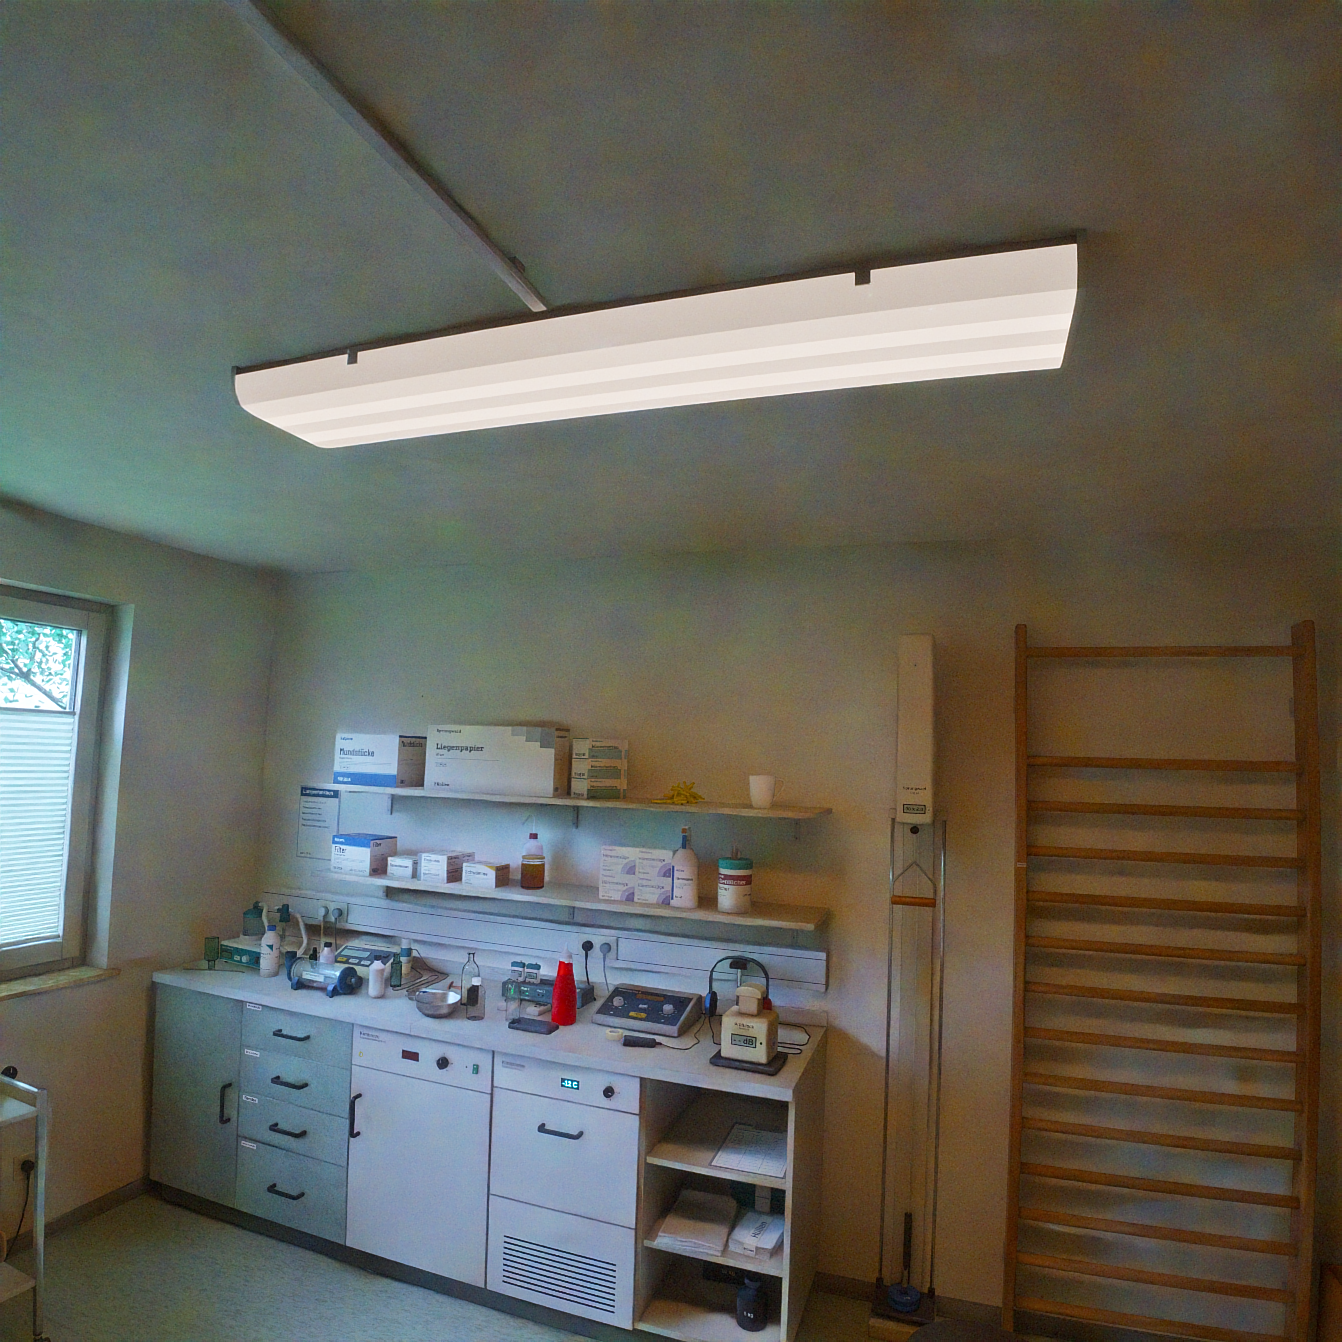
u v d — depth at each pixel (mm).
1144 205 1079
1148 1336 2385
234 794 3601
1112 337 1436
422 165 1066
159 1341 2294
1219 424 1773
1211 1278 2357
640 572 3227
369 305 1427
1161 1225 2421
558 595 3337
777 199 1117
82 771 3039
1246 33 792
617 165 1060
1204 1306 2353
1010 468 2122
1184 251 1173
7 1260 2586
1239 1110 2387
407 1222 2640
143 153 1035
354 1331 2422
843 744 2904
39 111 951
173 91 929
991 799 2724
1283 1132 2340
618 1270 2390
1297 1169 2260
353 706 3622
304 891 3543
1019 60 857
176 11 815
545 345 1428
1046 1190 2541
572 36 855
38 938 2870
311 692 3708
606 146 1025
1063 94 900
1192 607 2577
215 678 3510
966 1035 2673
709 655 3100
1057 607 2714
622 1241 2396
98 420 1967
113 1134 3007
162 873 3254
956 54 856
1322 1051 2330
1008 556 2782
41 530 2797
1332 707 2416
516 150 1035
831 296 1258
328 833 3593
